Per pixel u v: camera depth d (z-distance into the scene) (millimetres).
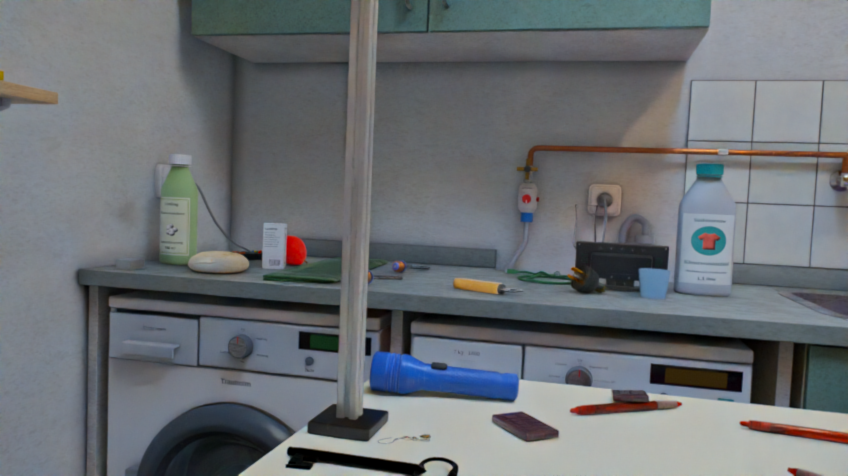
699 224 1416
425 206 1894
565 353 1220
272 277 1367
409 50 1738
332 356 1324
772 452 630
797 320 1142
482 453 596
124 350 1401
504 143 1835
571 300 1269
